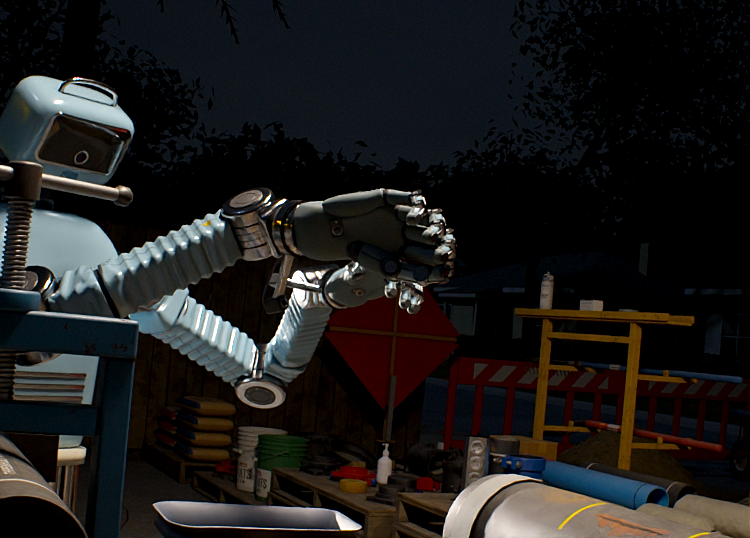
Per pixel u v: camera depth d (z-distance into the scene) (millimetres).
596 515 881
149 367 8309
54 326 1036
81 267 1231
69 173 1605
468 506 1013
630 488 3995
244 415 8657
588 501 924
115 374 1067
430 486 5267
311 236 1193
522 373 9551
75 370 1607
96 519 1057
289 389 8834
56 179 1073
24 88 1522
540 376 5515
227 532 1049
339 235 1192
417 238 1164
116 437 1067
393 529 4333
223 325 1858
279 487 5626
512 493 991
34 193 1038
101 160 1596
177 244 1223
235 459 7576
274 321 8781
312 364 8928
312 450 6920
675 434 10368
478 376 9345
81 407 1055
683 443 4928
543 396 5504
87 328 1050
